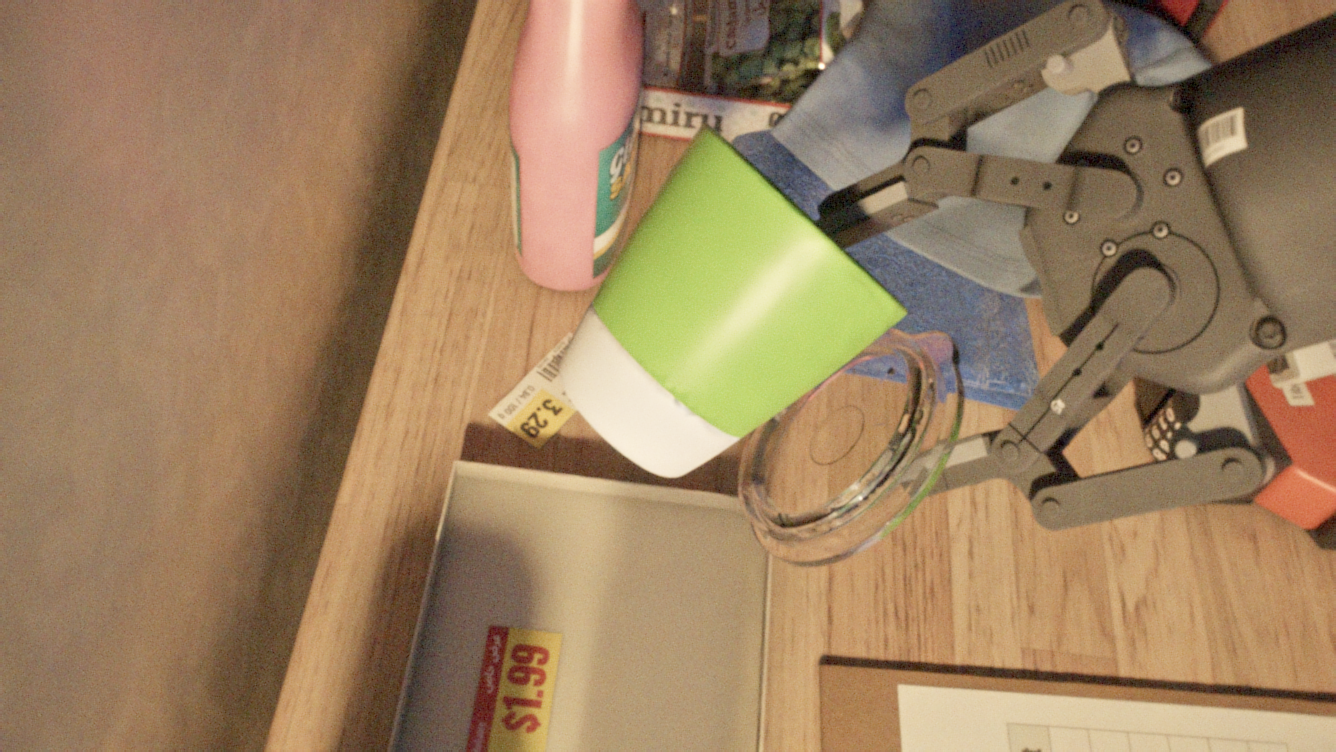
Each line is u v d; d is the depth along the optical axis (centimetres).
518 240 56.4
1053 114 63.1
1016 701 48.4
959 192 33.4
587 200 52.4
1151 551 53.4
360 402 62.7
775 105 62.1
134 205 33.2
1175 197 30.1
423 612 47.2
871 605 50.6
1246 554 53.8
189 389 38.9
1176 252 30.1
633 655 47.9
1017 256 60.5
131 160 32.6
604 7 47.0
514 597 48.8
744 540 51.3
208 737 45.3
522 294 58.0
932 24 67.0
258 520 47.9
